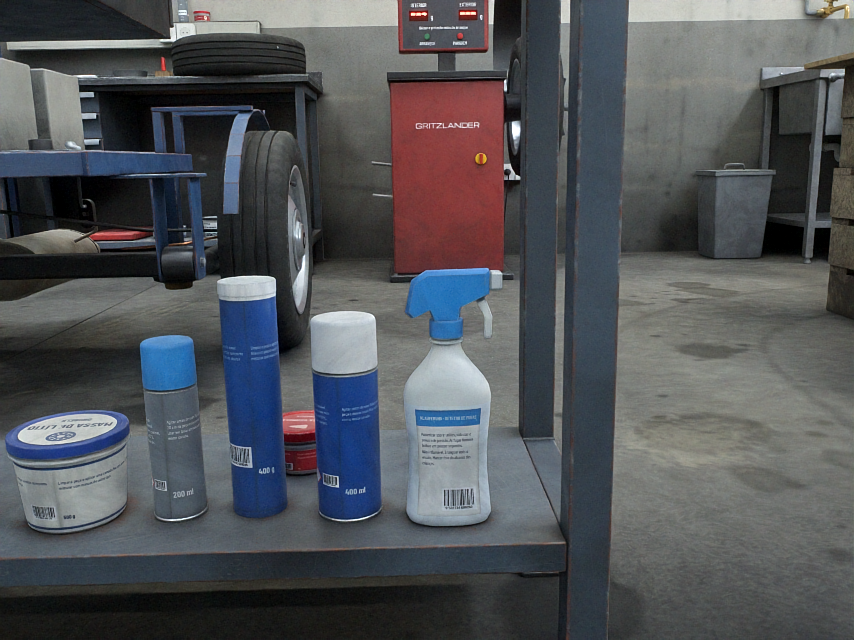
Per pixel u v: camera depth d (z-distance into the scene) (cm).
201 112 218.2
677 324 241.2
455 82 321.1
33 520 73.8
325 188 412.4
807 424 150.1
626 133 409.9
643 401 166.1
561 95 315.0
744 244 387.9
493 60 381.2
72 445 71.4
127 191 410.5
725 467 130.3
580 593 71.5
